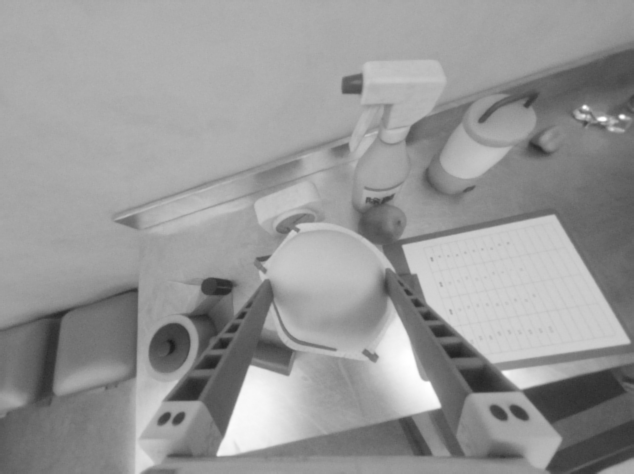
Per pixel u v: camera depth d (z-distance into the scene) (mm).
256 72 244
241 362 111
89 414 1194
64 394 697
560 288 303
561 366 281
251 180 404
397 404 297
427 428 820
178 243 438
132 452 1099
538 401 716
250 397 331
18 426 1241
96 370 688
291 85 268
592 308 290
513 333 297
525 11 256
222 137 314
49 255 491
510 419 61
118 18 177
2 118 220
